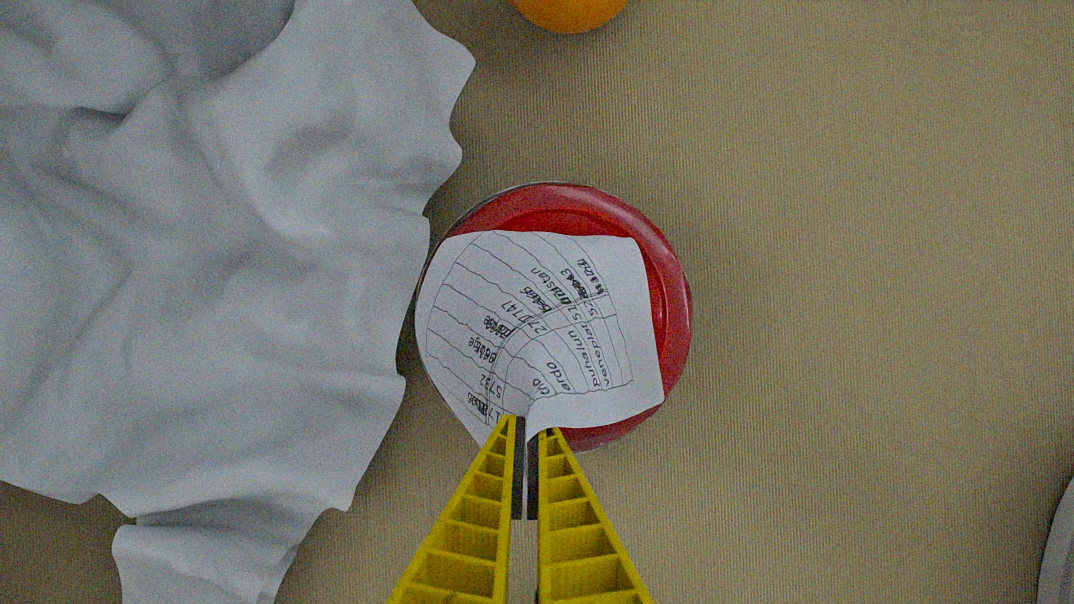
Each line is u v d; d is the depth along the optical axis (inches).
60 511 12.07
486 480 6.05
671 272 9.38
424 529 12.26
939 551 12.52
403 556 12.23
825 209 12.62
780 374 12.51
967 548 12.54
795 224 12.59
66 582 12.05
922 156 12.70
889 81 12.71
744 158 12.60
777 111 12.64
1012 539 12.56
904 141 12.69
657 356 9.39
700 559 12.39
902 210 12.66
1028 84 12.79
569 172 12.49
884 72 12.72
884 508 12.51
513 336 7.91
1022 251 12.71
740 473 12.45
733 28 12.65
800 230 12.59
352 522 12.22
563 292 8.41
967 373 12.62
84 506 12.09
